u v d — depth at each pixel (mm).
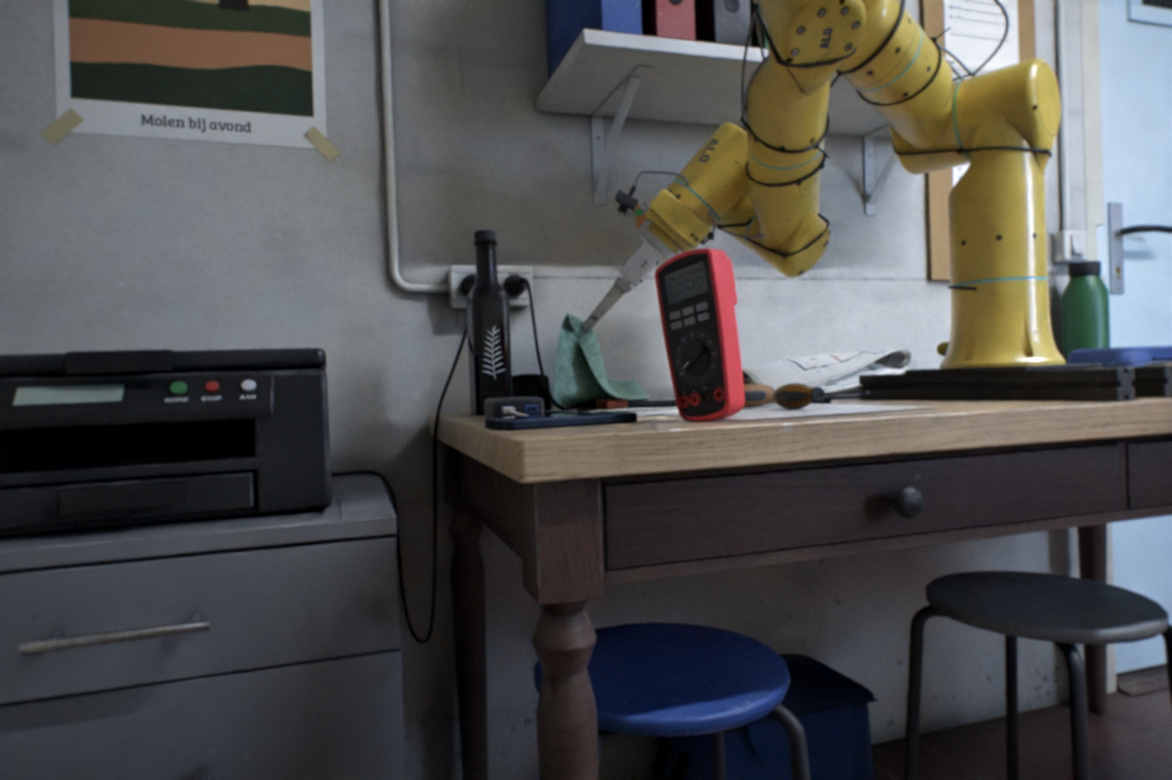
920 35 970
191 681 809
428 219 1335
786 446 738
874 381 1199
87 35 1175
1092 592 1169
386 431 1315
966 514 853
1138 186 1887
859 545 812
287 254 1265
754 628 1536
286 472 892
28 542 792
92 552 780
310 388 900
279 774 836
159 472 850
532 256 1392
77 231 1173
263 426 884
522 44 1384
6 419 778
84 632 779
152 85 1202
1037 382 980
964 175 1075
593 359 1194
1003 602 1136
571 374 1191
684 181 1147
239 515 913
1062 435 845
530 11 1388
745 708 813
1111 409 867
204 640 812
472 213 1358
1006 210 1033
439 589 1344
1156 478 942
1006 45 1709
